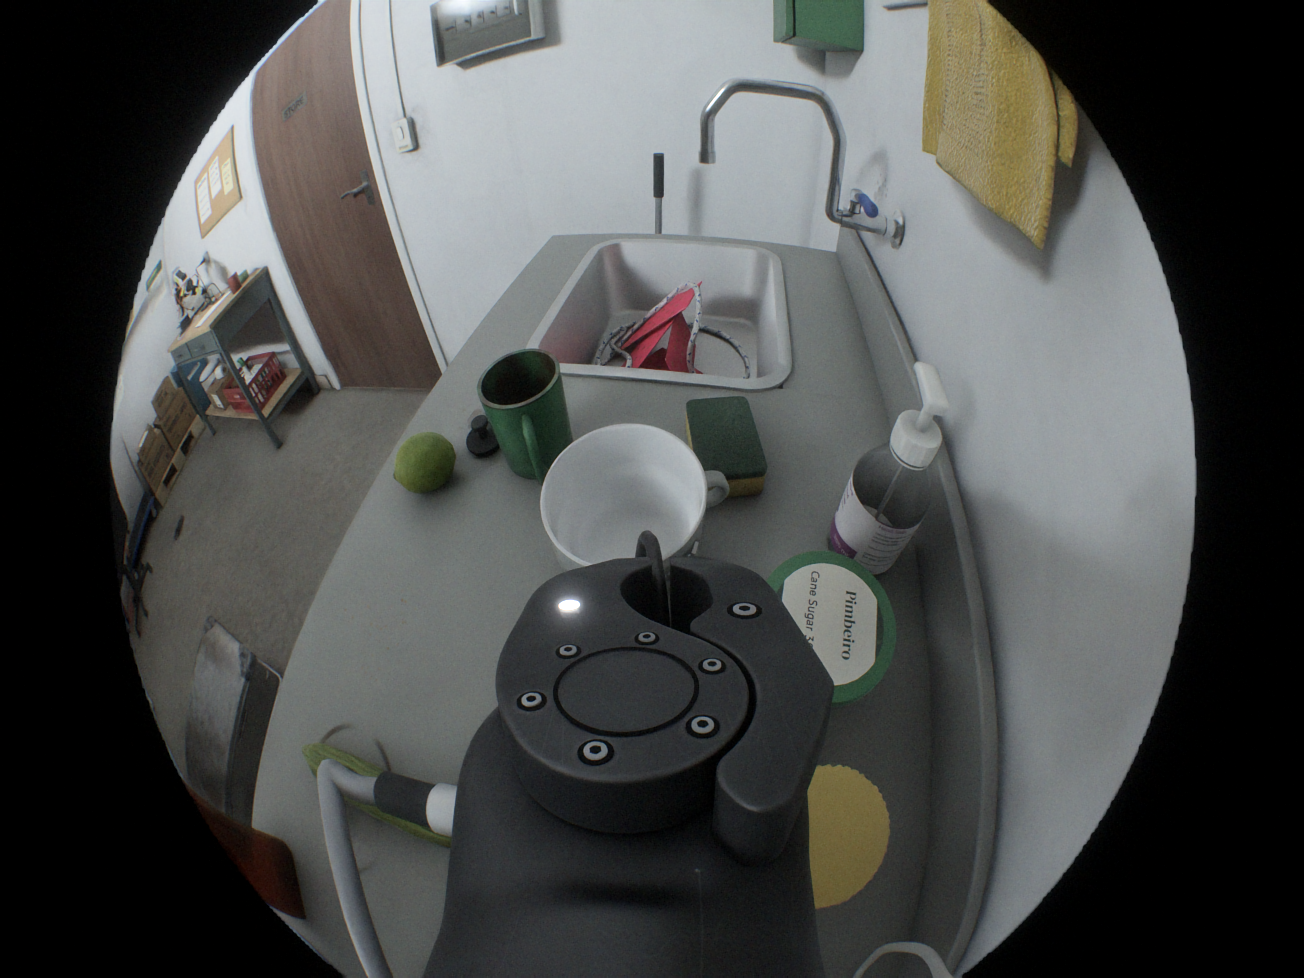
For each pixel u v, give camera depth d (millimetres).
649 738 56
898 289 482
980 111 143
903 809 222
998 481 259
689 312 825
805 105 886
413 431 477
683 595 134
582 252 744
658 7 747
